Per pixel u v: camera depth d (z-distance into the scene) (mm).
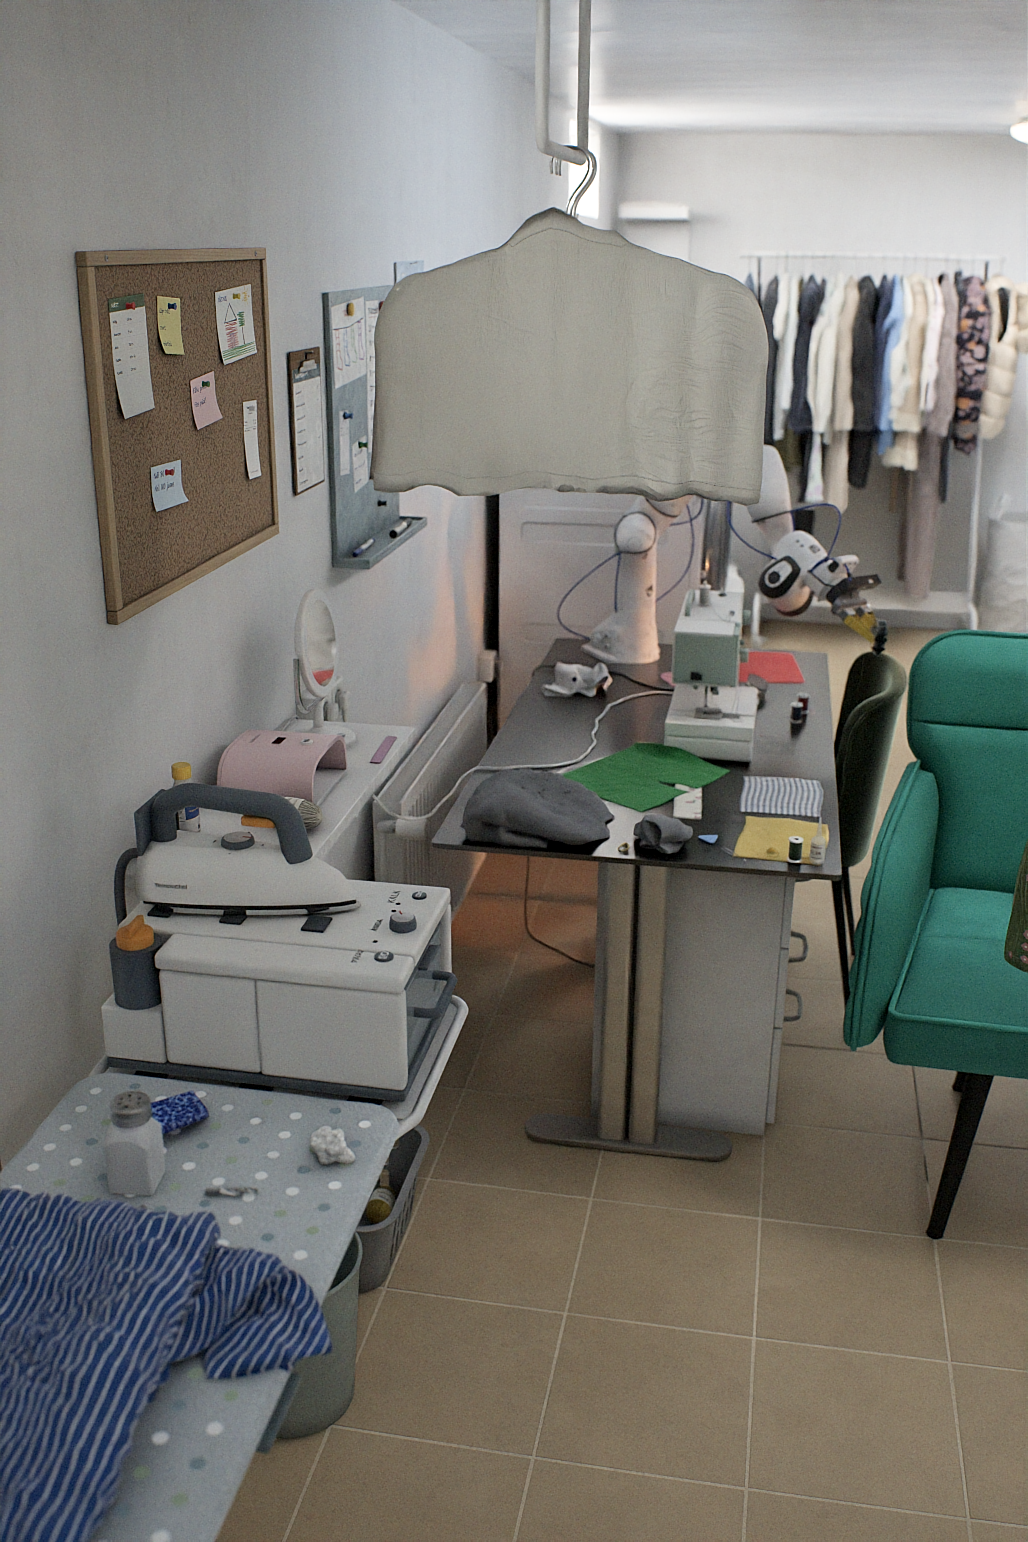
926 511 6299
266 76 2235
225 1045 1612
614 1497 2142
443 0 2862
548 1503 2131
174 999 1604
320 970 1558
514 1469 2193
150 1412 1141
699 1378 2374
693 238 6588
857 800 3205
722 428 1818
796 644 6706
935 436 6176
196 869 1668
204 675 2174
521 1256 2665
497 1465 2200
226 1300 1210
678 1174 2902
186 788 1673
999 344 6031
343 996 1559
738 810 2844
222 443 2146
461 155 3552
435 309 1830
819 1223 2755
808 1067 3280
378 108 2835
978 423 6099
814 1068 3276
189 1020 1610
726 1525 2093
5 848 1629
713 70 4014
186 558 2047
